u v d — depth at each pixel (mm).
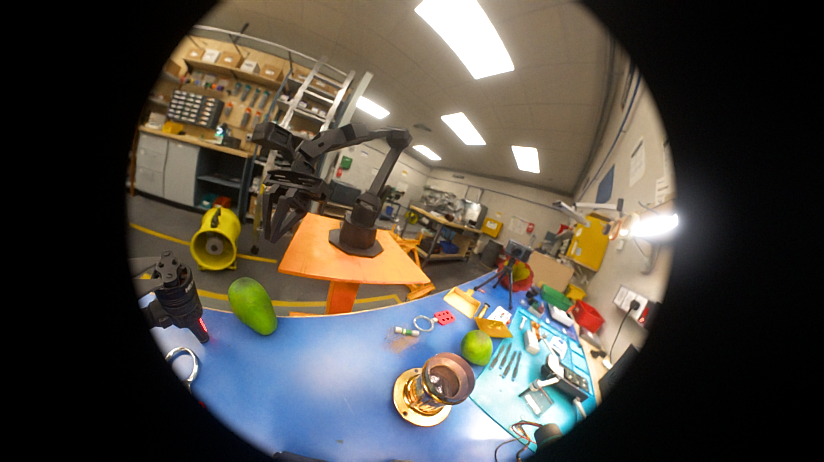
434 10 644
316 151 226
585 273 690
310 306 868
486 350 176
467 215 5175
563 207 593
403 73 1768
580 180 1744
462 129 2836
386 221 4642
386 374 152
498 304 452
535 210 3413
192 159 655
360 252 446
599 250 528
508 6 351
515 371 159
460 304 407
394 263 477
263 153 1384
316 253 353
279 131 143
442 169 6618
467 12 565
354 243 458
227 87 843
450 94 1919
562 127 1230
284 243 1436
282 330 152
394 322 274
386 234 754
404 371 164
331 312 505
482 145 3129
